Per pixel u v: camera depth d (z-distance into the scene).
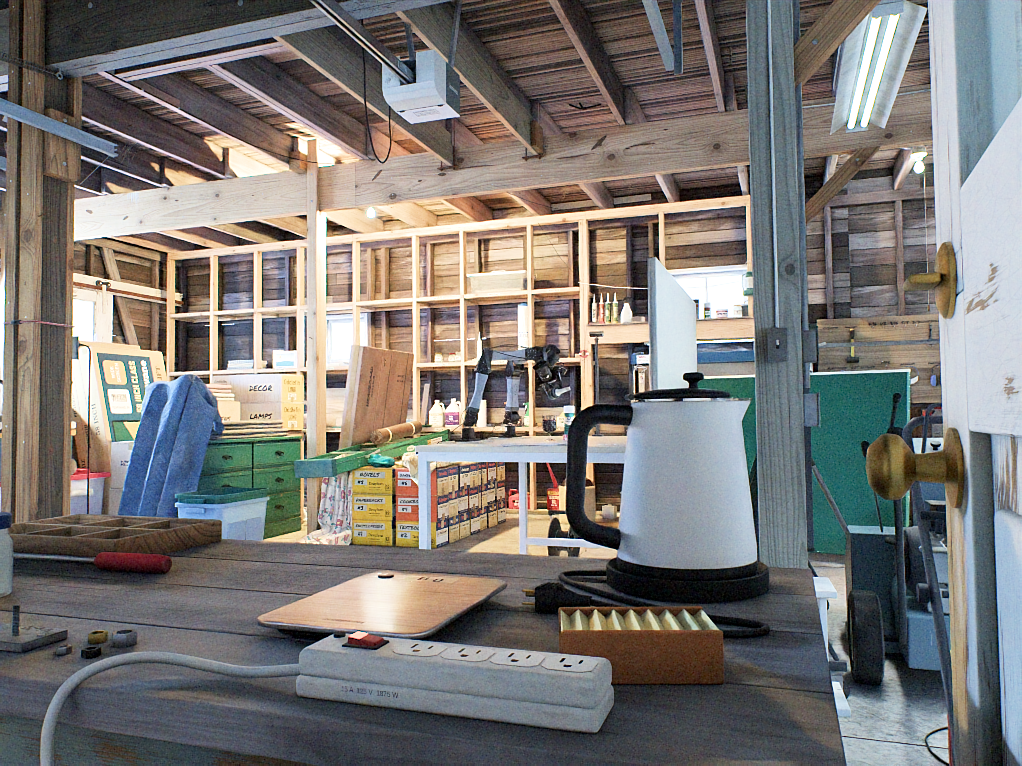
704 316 7.317
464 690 0.498
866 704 2.614
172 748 0.591
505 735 0.472
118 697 0.555
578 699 0.473
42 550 1.076
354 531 5.997
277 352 8.843
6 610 0.798
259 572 0.976
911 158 6.243
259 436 6.304
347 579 0.928
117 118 5.450
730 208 7.599
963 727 0.614
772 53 2.435
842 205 7.266
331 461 5.700
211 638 0.686
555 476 8.190
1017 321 0.419
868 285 7.256
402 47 4.770
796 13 2.474
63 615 0.773
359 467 6.026
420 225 8.352
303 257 8.766
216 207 6.591
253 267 9.449
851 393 5.479
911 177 7.169
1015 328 0.423
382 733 0.484
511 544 5.916
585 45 4.325
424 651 0.531
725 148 5.209
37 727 0.637
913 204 7.156
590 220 7.680
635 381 7.631
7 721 0.648
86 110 5.206
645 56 4.920
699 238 7.786
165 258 9.544
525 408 7.966
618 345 8.019
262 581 0.922
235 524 5.228
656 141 5.365
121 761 0.607
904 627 2.607
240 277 9.625
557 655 0.521
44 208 3.472
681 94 5.513
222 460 5.850
